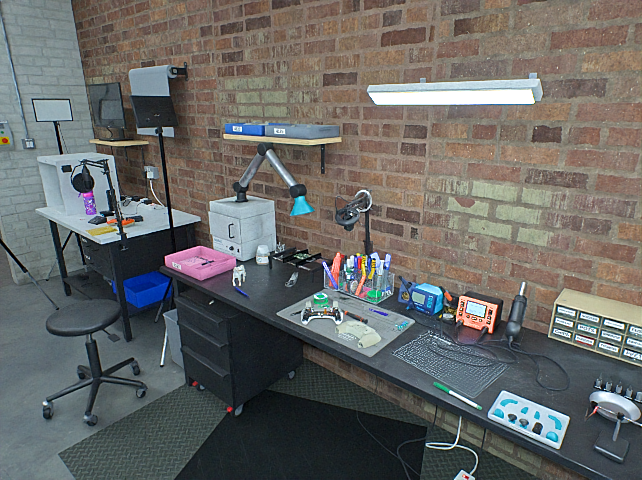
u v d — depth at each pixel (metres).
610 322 1.323
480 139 1.598
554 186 1.471
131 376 2.451
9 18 3.269
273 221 2.274
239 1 2.258
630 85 1.268
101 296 3.091
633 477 0.915
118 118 3.135
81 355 2.658
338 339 1.450
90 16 3.395
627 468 0.938
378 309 1.658
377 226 2.016
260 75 2.290
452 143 1.674
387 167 1.900
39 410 2.180
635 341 1.291
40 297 3.461
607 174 1.361
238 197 2.211
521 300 1.452
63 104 3.338
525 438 1.023
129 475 1.795
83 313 2.103
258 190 2.535
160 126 2.423
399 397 2.189
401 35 1.706
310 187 2.246
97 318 2.058
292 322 1.570
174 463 1.855
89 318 2.057
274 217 2.274
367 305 1.687
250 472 1.808
